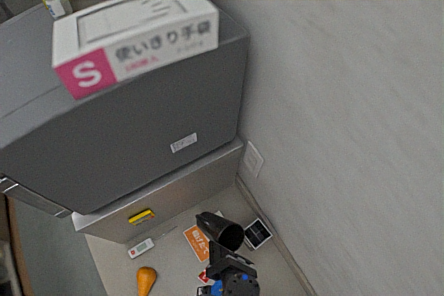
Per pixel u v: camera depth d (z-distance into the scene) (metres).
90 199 0.476
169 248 0.799
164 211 0.740
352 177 0.326
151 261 0.775
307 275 0.673
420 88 0.177
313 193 0.451
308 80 0.325
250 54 0.431
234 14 0.409
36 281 1.336
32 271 1.368
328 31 0.249
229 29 0.343
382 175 0.268
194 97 0.396
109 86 0.287
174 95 0.365
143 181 0.542
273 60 0.378
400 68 0.188
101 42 0.241
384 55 0.198
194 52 0.311
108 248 0.790
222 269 0.455
